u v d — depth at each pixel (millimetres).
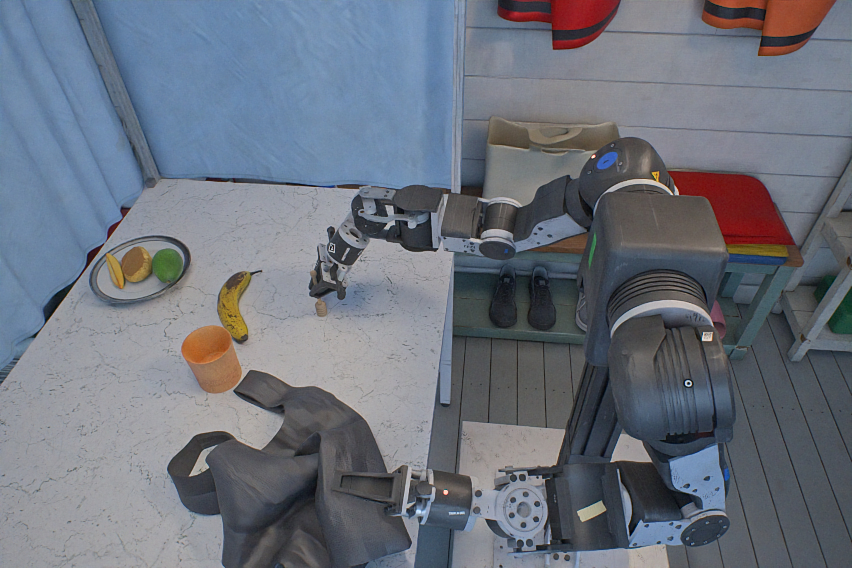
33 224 1082
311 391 964
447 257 1226
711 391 521
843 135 1718
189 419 964
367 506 777
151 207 1364
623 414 537
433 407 972
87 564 804
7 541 827
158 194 1399
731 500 1680
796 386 1946
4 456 922
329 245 1008
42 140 1089
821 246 2004
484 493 611
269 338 1082
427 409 970
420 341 1071
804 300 2053
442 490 612
